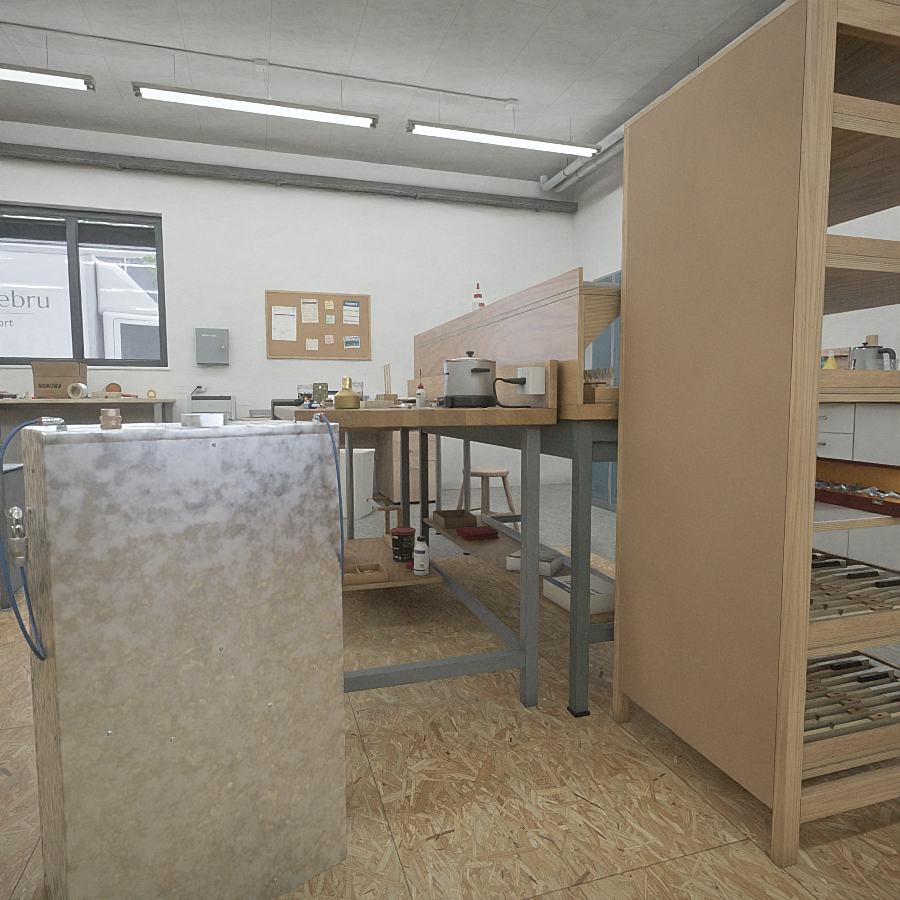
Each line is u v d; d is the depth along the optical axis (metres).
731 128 1.191
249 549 0.995
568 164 5.609
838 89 1.335
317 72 4.008
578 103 4.460
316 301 5.487
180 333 5.185
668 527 1.408
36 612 0.959
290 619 1.050
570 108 4.536
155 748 0.918
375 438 5.595
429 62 3.913
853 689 1.433
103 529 0.854
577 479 1.624
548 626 2.346
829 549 2.860
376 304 5.664
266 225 5.324
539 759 1.475
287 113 4.063
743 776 1.209
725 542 1.237
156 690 0.913
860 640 1.186
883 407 2.595
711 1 3.326
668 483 1.404
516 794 1.344
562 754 1.496
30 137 4.757
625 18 3.471
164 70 3.995
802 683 1.106
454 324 2.515
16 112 4.565
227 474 0.964
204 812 0.972
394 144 5.158
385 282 5.673
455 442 6.001
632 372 1.525
